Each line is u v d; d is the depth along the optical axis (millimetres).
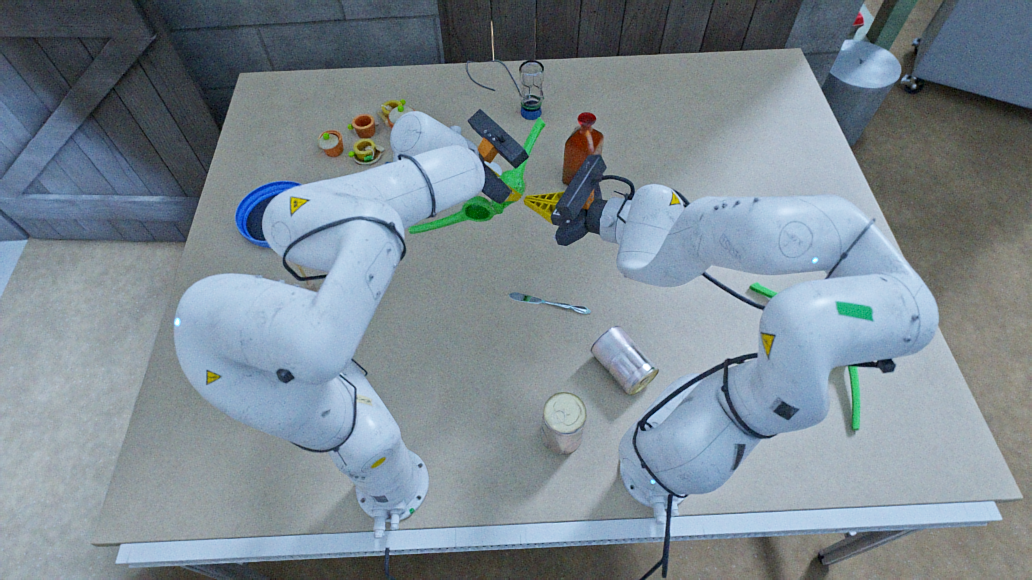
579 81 1653
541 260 1325
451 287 1291
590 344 1210
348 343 574
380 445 800
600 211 998
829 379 1158
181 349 580
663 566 846
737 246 646
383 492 937
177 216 2130
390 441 814
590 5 1704
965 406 1123
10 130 1849
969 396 1134
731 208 672
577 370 1179
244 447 1108
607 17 1738
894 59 2306
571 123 1562
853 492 1042
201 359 583
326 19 1714
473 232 1372
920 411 1119
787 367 555
